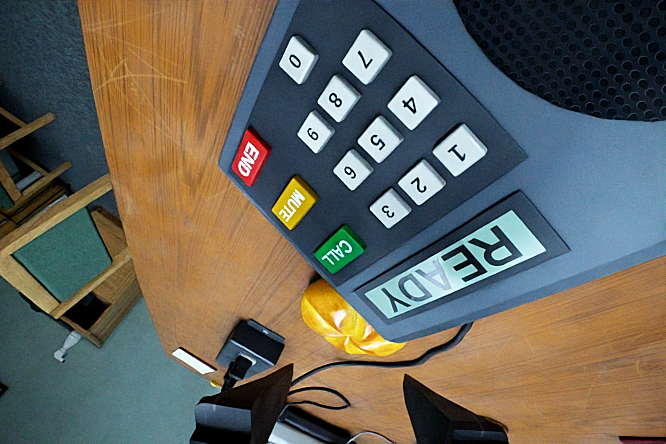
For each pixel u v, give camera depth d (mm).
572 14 76
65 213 786
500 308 149
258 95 157
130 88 221
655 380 234
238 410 141
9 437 1661
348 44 118
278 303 384
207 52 177
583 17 75
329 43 122
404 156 132
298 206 179
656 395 247
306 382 606
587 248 109
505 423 412
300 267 306
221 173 252
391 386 453
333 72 128
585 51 79
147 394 2123
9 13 1190
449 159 117
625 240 99
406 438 672
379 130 127
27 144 2020
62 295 973
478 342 288
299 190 172
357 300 206
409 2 99
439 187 126
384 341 271
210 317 536
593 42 76
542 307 224
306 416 903
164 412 2113
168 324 718
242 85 186
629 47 73
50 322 2062
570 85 85
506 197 117
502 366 304
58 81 1399
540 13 80
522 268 127
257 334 473
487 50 93
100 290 1936
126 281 2039
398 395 472
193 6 159
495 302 146
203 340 686
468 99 105
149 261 462
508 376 314
